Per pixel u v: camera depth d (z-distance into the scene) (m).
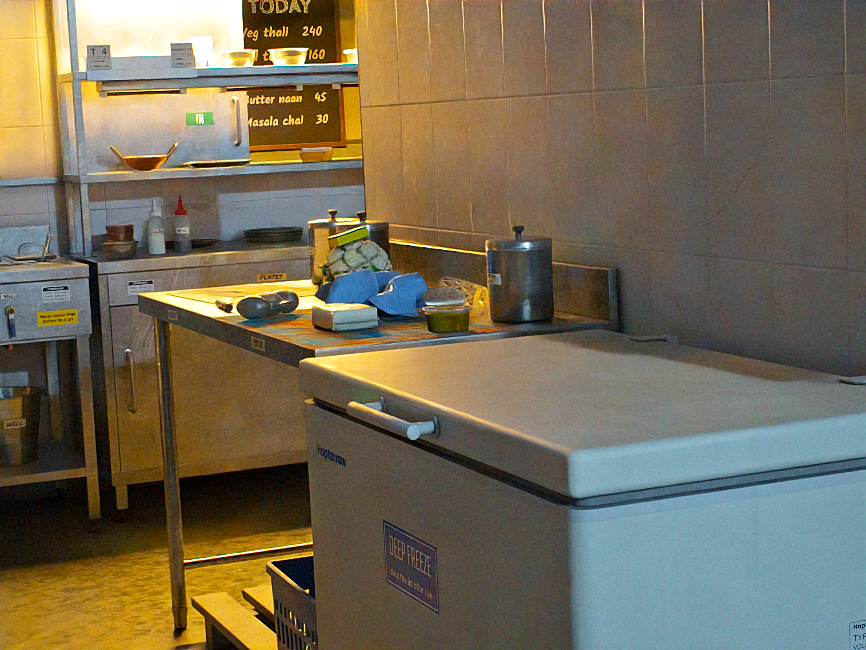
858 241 2.608
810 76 2.683
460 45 3.885
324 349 3.067
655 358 2.767
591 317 3.364
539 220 3.596
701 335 3.046
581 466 2.037
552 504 2.094
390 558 2.629
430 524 2.468
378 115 4.387
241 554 4.411
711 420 2.196
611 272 3.284
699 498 2.106
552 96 3.492
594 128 3.341
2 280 5.240
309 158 6.003
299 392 5.759
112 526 5.539
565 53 3.424
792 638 2.182
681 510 2.098
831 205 2.662
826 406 2.259
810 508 2.174
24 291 5.291
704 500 2.109
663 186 3.121
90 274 5.549
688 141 3.029
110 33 5.931
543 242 3.331
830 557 2.194
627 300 3.281
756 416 2.209
